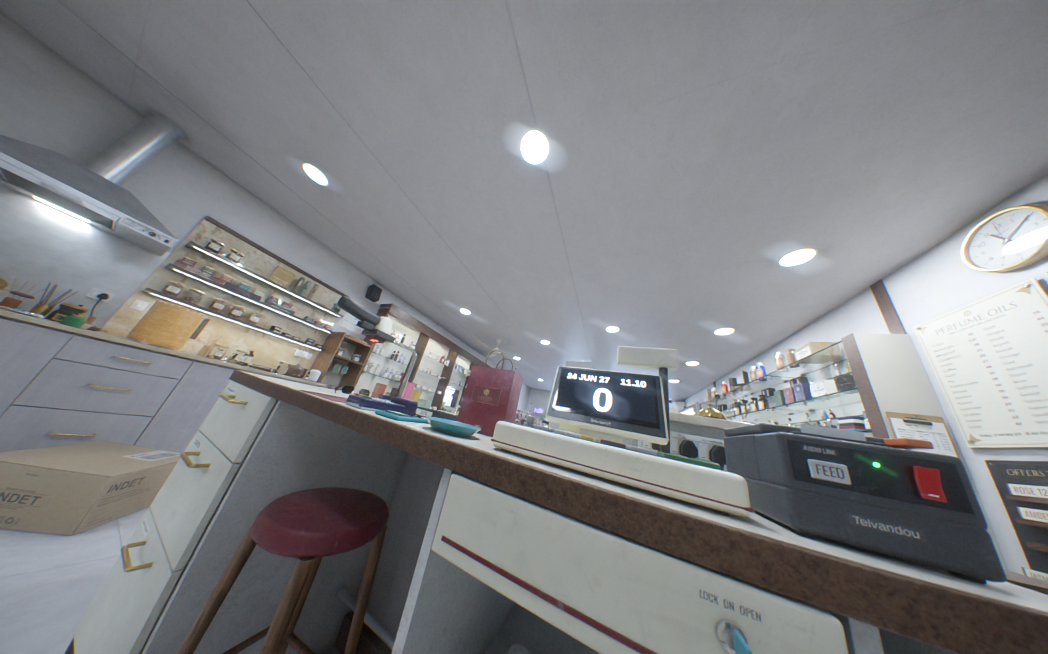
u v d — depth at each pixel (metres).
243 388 0.751
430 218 1.995
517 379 0.687
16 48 1.207
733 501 0.253
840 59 0.811
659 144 1.176
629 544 0.229
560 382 0.623
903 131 0.934
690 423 0.619
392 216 2.068
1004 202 1.048
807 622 0.169
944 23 0.693
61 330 1.214
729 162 1.179
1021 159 0.913
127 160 1.471
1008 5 0.636
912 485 0.212
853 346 1.515
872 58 0.791
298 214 2.317
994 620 0.141
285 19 1.019
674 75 0.946
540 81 1.052
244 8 1.007
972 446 1.105
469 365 5.633
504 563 0.263
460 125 1.287
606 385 0.578
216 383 1.747
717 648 0.181
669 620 0.197
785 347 2.517
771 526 0.252
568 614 0.224
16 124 1.232
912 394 1.310
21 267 1.274
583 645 0.562
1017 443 0.967
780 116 0.984
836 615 0.184
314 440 0.739
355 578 0.876
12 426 1.093
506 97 1.131
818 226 1.368
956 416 1.171
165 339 1.551
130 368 1.409
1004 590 0.172
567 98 1.087
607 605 0.216
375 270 3.077
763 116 0.996
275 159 1.750
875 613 0.161
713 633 0.185
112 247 1.542
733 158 1.160
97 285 1.499
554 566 0.244
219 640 0.553
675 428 0.648
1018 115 0.814
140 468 1.146
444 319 4.265
